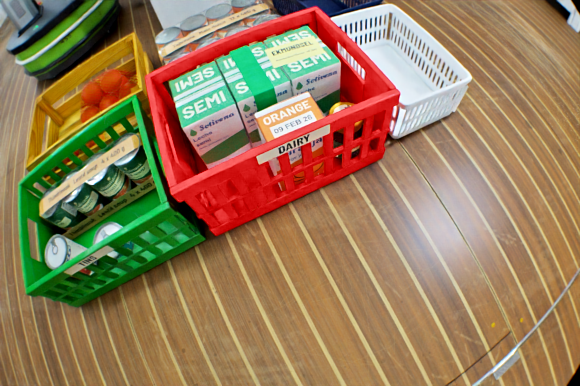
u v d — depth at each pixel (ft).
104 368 1.628
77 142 1.786
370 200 1.902
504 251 1.613
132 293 1.843
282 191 1.967
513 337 1.365
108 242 1.402
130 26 3.235
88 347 1.699
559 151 1.808
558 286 1.404
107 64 2.428
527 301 1.436
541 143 1.868
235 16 2.306
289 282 1.764
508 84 2.147
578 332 1.192
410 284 1.653
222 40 1.751
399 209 1.850
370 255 1.762
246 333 1.667
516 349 1.317
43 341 1.730
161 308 1.782
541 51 2.305
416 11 2.659
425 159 1.963
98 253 1.423
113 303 1.826
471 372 1.343
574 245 1.481
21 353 1.683
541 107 2.006
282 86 1.644
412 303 1.604
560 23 2.554
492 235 1.673
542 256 1.528
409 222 1.807
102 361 1.651
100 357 1.664
